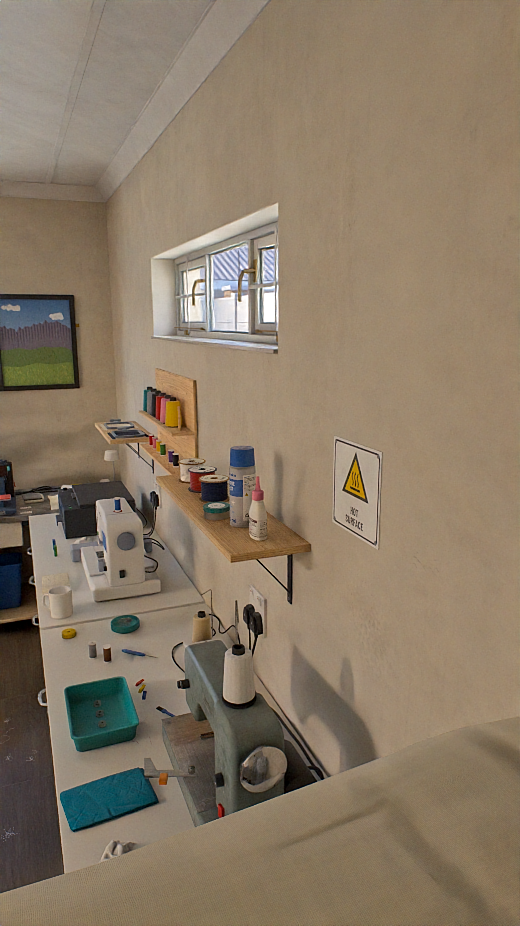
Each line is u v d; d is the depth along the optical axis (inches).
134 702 71.32
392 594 46.65
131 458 151.57
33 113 98.36
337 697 56.74
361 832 4.83
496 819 4.89
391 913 4.15
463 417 37.61
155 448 112.38
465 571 38.60
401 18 40.04
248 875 4.48
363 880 4.41
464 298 36.67
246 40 63.99
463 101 35.41
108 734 63.44
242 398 73.95
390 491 45.75
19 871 86.19
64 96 90.97
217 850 4.89
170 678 76.07
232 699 50.08
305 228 55.06
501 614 35.94
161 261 115.04
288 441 62.35
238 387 74.95
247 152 66.21
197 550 99.50
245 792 47.67
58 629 88.27
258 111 62.61
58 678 76.18
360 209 46.43
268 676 73.41
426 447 41.27
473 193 35.27
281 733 48.24
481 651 37.82
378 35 42.52
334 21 47.69
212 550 91.38
